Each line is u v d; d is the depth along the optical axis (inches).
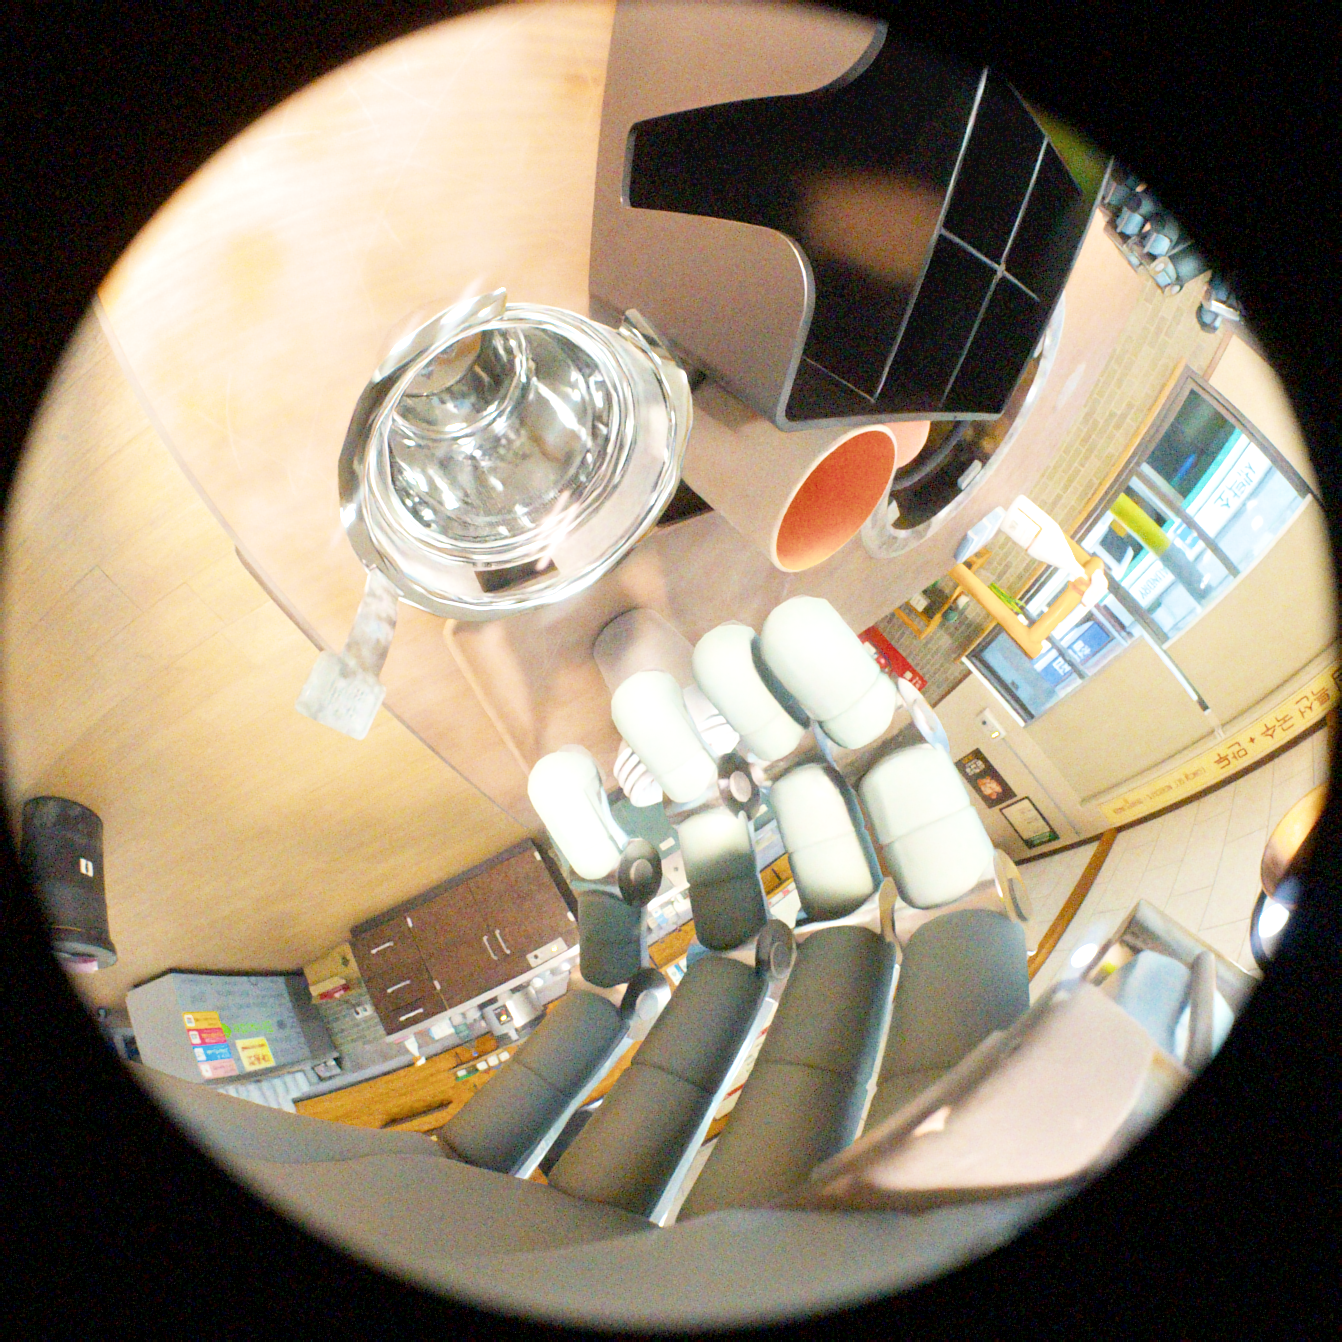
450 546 4.21
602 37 2.02
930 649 133.49
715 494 7.58
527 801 17.70
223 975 72.21
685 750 3.32
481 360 5.07
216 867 45.81
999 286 4.36
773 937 2.92
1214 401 36.19
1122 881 68.48
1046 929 80.98
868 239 3.08
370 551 2.97
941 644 128.50
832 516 8.67
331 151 1.98
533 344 4.79
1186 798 64.25
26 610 12.23
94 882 20.83
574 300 5.08
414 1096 86.41
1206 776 58.44
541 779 2.96
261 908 61.50
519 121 2.72
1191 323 31.16
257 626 30.19
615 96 2.57
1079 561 67.29
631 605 11.38
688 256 3.13
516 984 89.83
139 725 25.90
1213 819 51.06
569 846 3.02
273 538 4.98
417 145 2.45
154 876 37.22
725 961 2.74
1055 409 19.57
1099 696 83.14
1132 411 51.86
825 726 2.76
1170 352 38.36
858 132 2.33
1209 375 33.30
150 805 31.36
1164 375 41.96
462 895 101.35
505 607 4.32
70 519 13.02
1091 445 63.54
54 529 12.18
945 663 129.97
